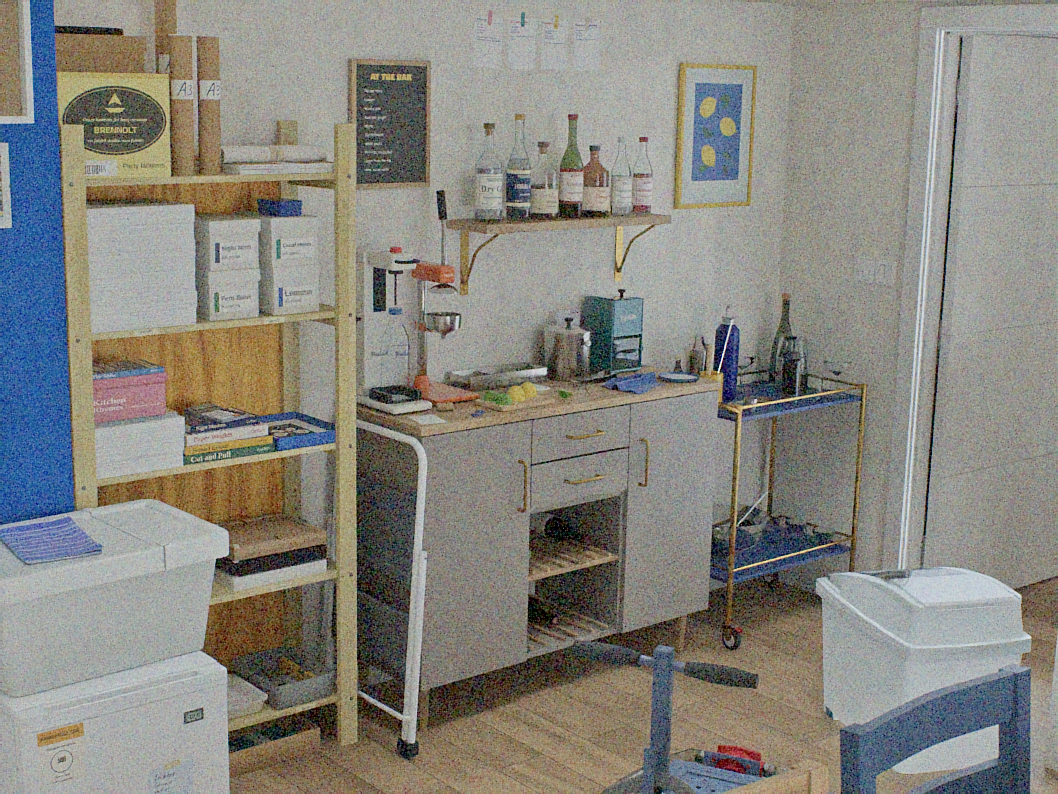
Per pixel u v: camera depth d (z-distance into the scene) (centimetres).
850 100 516.9
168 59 372.0
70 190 341.3
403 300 445.7
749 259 538.8
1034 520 560.0
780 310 552.2
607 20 477.4
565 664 480.9
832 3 514.1
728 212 527.7
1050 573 573.2
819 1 504.4
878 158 510.8
